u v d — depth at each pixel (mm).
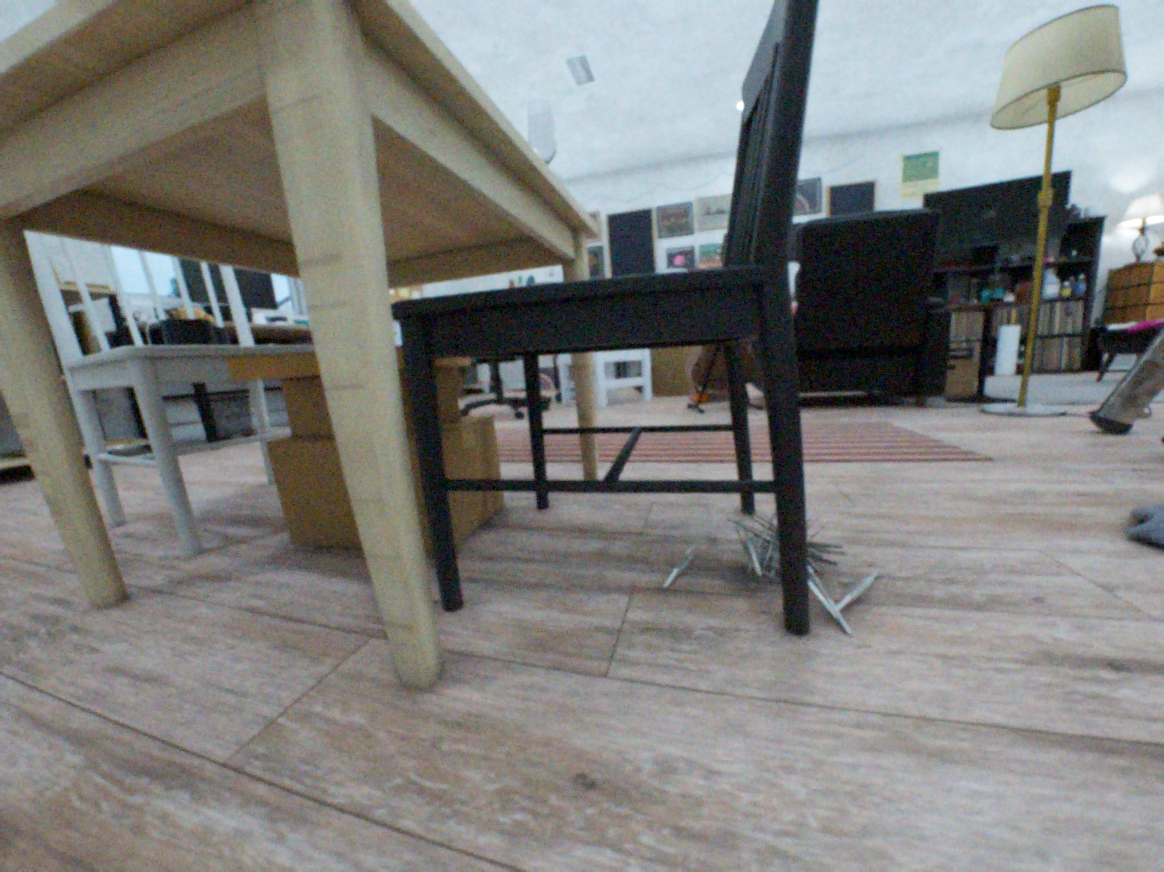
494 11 2206
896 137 3643
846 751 304
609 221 4470
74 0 290
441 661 420
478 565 659
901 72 2875
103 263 1992
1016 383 2767
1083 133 3270
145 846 255
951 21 2394
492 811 277
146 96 339
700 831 257
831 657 406
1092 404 1770
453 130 465
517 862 244
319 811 279
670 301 402
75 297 1687
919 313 1832
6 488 1367
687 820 264
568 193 763
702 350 2256
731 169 4075
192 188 576
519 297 418
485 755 322
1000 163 3476
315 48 271
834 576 557
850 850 238
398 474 365
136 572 673
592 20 2317
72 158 382
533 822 268
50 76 340
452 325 457
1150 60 2747
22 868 241
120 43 315
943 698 344
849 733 319
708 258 4298
